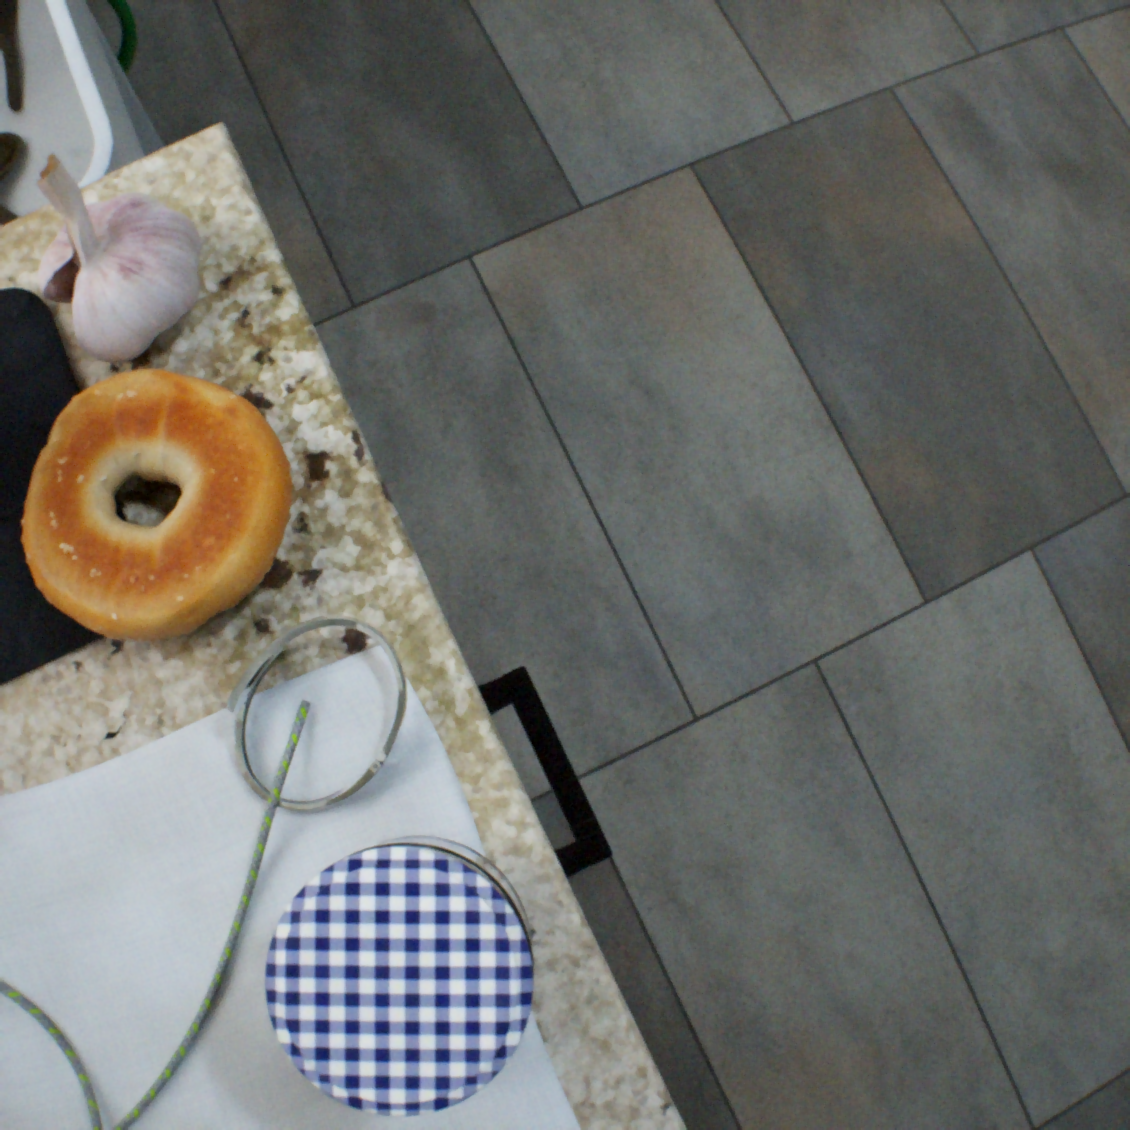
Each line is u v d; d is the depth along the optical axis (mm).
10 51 819
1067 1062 1227
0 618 376
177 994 358
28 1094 351
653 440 1353
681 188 1414
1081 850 1273
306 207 1402
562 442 1351
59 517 357
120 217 368
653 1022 1233
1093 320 1394
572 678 1301
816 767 1287
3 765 371
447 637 383
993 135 1440
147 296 367
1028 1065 1226
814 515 1340
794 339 1380
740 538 1334
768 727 1295
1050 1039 1232
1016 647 1316
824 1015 1236
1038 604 1325
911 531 1339
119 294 363
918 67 1457
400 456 1345
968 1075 1224
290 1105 353
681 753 1288
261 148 1417
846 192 1418
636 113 1433
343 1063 273
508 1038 277
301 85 1435
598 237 1400
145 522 387
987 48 1466
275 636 381
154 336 382
